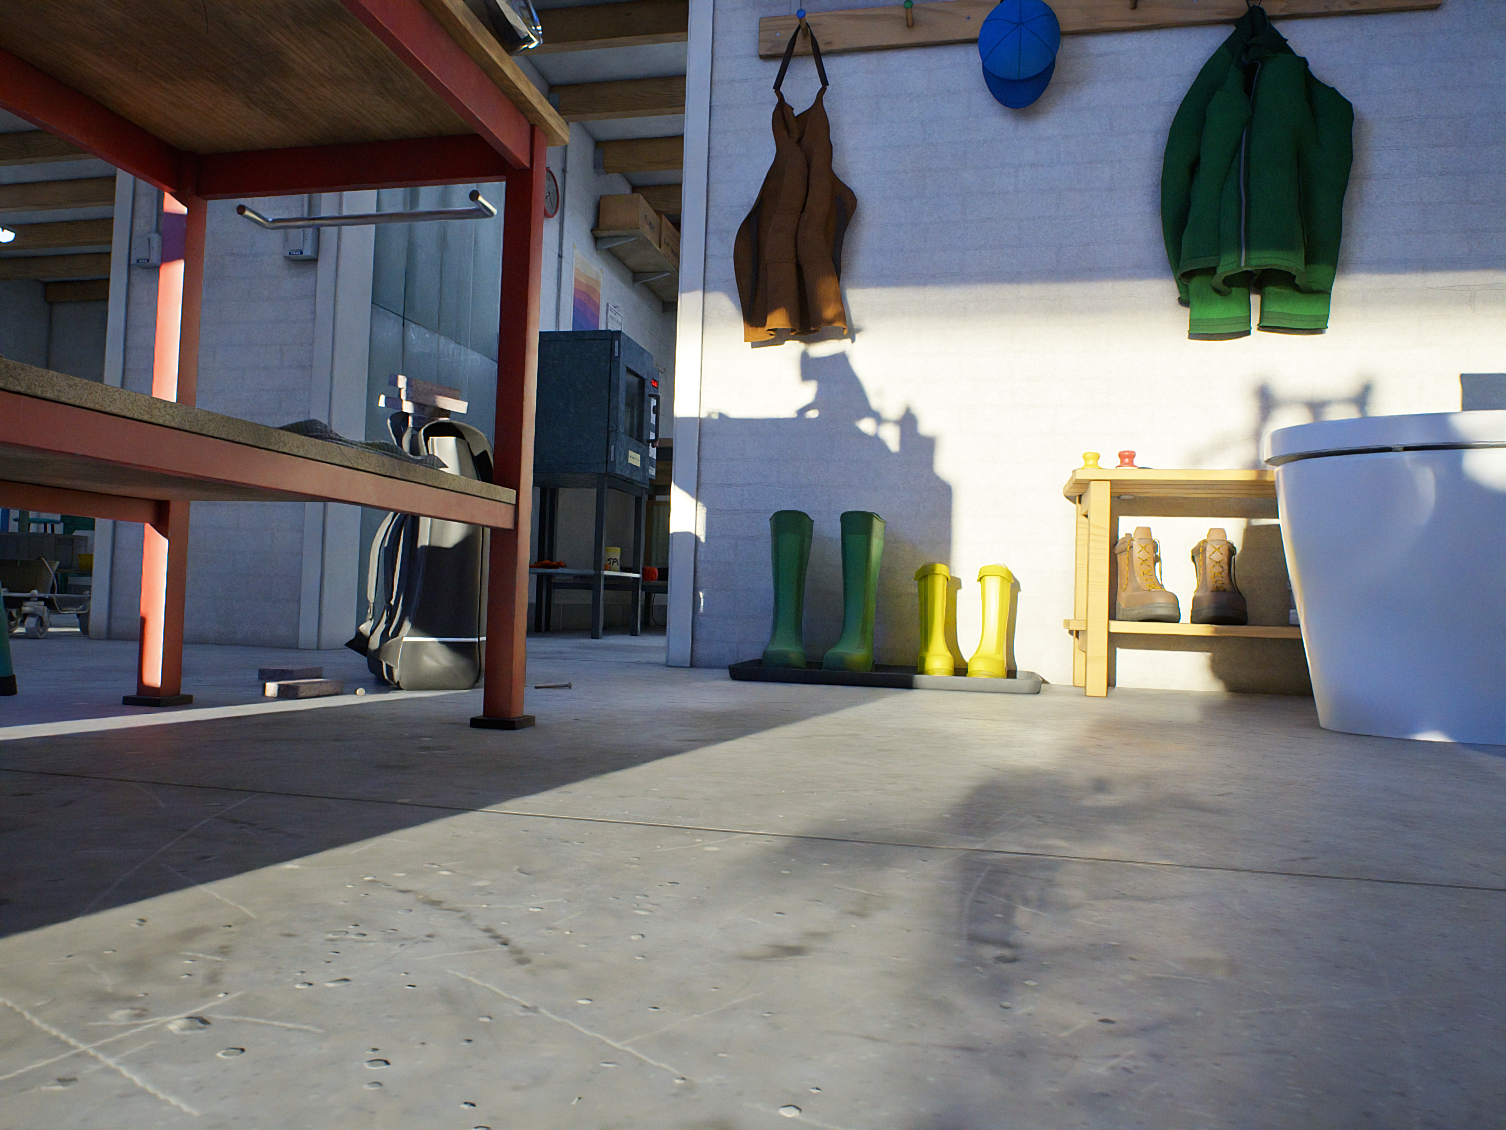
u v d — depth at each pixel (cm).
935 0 256.1
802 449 258.0
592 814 81.0
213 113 133.7
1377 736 152.8
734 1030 41.0
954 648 248.0
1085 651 213.5
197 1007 41.4
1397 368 230.3
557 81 482.4
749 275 257.9
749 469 260.7
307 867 62.8
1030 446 246.4
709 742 124.3
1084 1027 42.3
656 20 412.0
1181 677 237.0
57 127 125.6
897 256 255.2
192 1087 34.7
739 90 265.8
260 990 43.4
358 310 296.6
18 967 44.8
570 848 69.9
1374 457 150.6
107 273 753.5
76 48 118.0
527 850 68.9
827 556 255.5
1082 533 237.3
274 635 287.1
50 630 339.0
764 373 261.0
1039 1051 39.9
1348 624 155.3
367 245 300.1
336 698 159.8
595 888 60.5
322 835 71.1
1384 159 232.8
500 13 117.3
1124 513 241.2
